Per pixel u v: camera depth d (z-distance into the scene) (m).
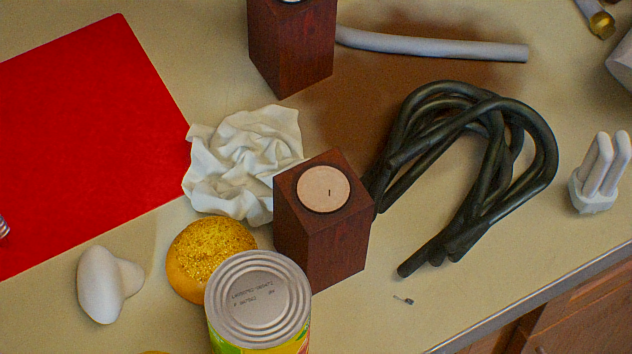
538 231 0.944
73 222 0.934
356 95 1.004
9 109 0.985
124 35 1.026
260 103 0.998
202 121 0.987
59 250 0.922
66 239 0.926
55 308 0.900
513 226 0.945
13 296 0.904
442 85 0.958
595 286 1.116
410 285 0.917
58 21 1.035
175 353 0.885
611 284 1.134
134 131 0.977
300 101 1.000
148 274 0.916
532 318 1.102
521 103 0.944
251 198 0.929
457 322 0.903
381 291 0.914
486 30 1.042
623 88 1.015
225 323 0.790
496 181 0.943
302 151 0.961
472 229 0.879
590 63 1.027
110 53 1.016
